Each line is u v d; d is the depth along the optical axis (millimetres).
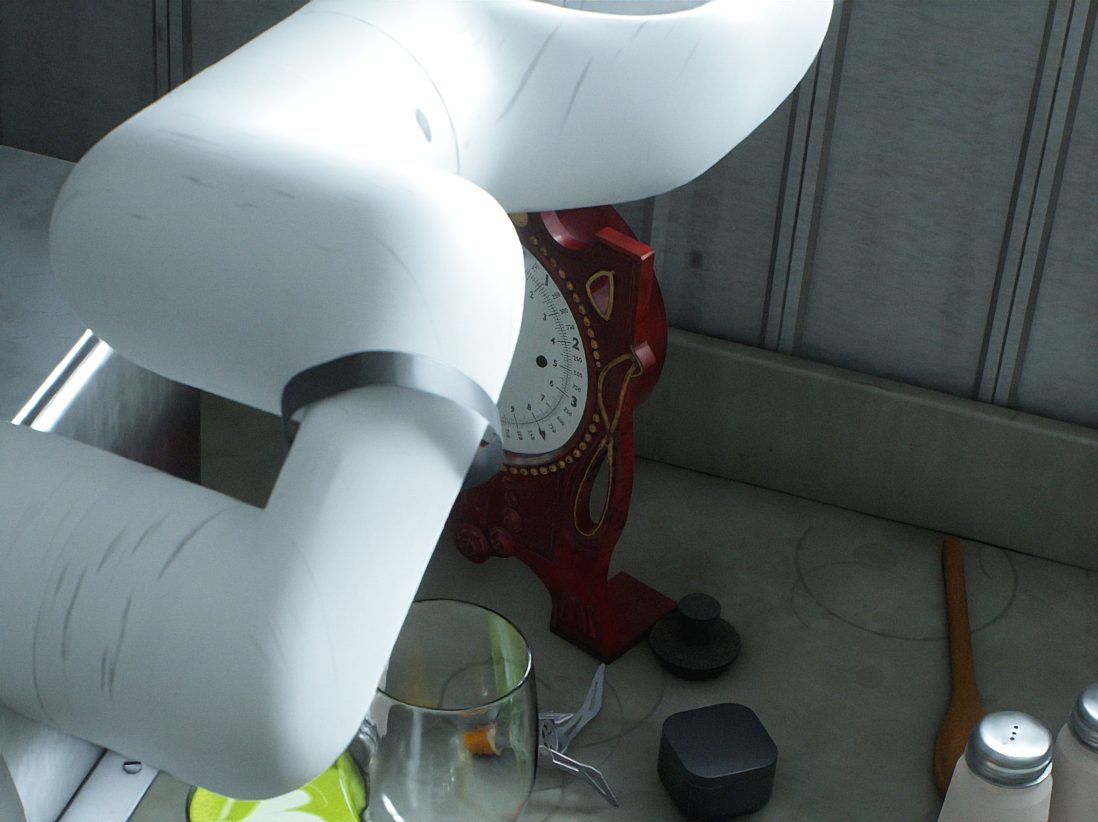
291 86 944
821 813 1536
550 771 1549
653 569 1674
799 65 1099
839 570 1681
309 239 886
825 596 1664
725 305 1689
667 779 1524
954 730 1574
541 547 1603
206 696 872
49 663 897
